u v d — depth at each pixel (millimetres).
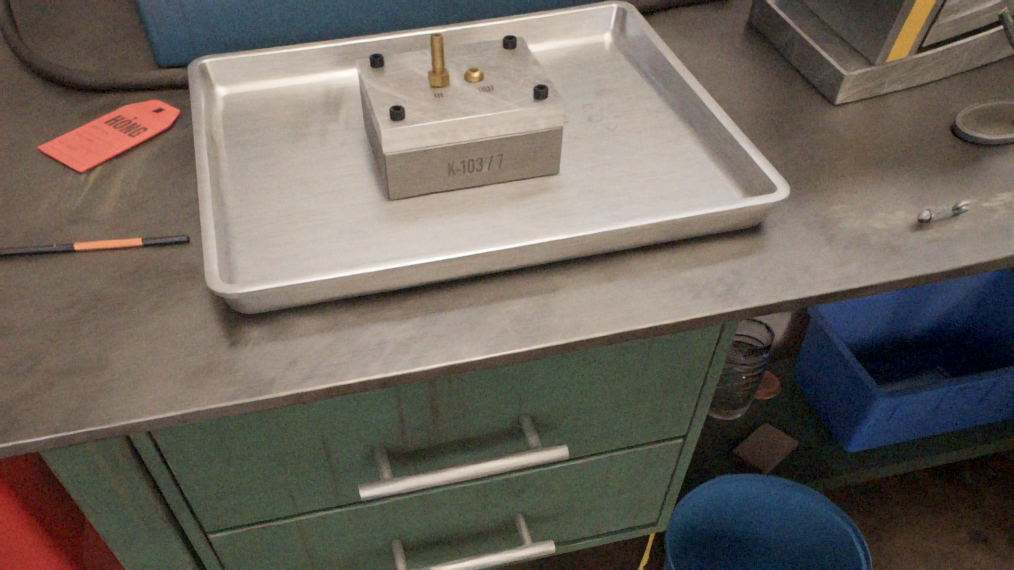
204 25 606
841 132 544
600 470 622
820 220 486
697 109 535
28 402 409
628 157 526
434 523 626
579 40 626
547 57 614
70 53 637
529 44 620
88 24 665
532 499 632
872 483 1442
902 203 493
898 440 1270
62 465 477
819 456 1269
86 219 506
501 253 440
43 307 454
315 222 491
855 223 483
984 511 1399
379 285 445
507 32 612
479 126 477
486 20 607
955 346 1397
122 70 597
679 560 1238
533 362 505
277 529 583
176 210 509
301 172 525
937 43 559
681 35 637
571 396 541
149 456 494
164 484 518
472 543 664
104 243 482
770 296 444
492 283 458
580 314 440
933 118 547
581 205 495
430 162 488
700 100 530
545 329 433
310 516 581
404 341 430
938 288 1295
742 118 560
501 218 489
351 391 418
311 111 573
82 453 473
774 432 1285
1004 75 567
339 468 543
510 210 494
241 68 587
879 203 494
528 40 619
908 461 1260
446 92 489
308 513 581
